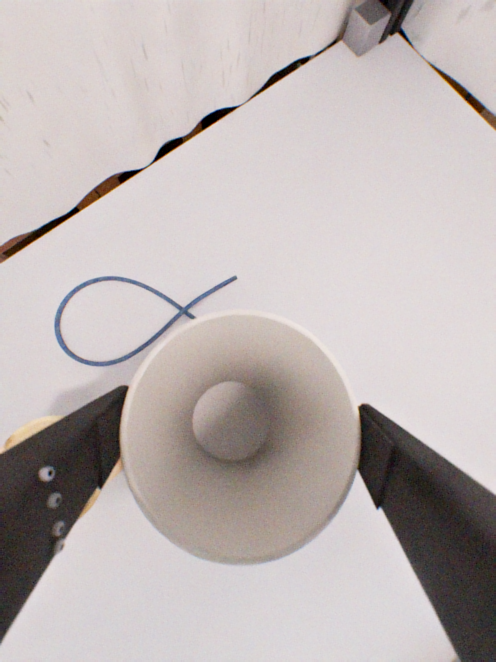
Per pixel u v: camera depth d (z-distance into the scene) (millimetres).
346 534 300
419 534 65
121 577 284
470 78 386
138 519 293
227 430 189
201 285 335
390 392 326
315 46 385
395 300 344
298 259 346
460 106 392
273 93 381
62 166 298
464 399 329
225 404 194
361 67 395
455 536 55
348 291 343
